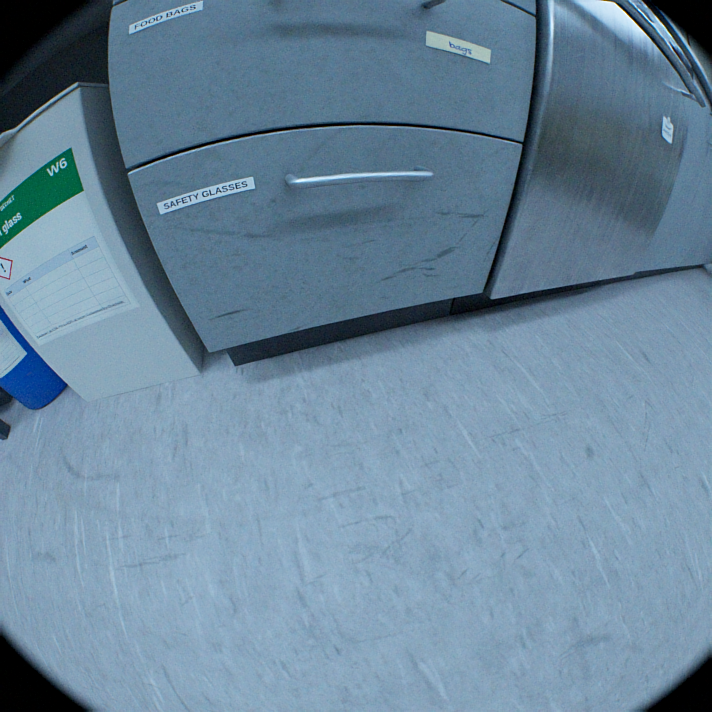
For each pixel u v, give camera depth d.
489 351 0.488
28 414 0.345
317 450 0.363
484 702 0.106
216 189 0.196
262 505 0.307
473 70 0.158
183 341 0.400
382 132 0.203
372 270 0.328
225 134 0.162
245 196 0.213
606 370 0.454
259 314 0.320
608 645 0.117
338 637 0.196
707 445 0.296
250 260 0.264
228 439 0.368
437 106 0.190
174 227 0.206
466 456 0.355
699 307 0.693
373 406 0.412
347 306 0.359
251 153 0.184
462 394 0.425
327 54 0.129
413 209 0.279
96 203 0.188
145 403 0.401
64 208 0.166
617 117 0.187
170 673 0.110
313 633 0.198
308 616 0.213
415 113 0.193
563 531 0.267
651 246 0.507
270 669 0.154
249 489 0.321
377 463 0.352
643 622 0.118
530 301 0.599
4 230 0.121
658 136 0.206
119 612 0.156
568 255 0.397
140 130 0.124
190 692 0.094
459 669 0.155
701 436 0.315
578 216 0.331
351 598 0.232
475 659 0.163
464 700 0.115
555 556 0.245
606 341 0.512
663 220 0.432
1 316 0.217
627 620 0.136
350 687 0.144
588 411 0.393
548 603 0.200
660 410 0.377
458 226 0.314
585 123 0.200
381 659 0.174
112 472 0.307
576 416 0.388
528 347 0.496
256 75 0.129
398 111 0.188
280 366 0.463
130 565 0.216
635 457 0.322
